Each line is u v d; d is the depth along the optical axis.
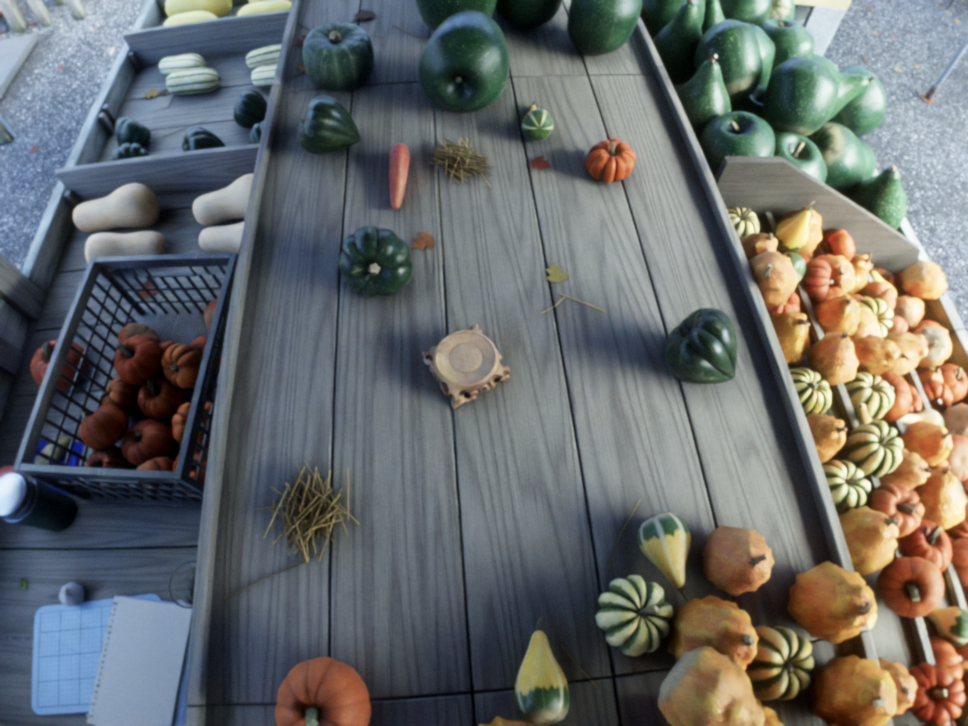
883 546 0.744
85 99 3.007
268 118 1.118
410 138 1.118
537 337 0.897
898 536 0.804
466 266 0.963
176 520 1.114
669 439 0.817
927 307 1.364
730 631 0.586
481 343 0.842
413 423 0.825
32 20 3.525
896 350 0.960
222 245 1.385
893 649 0.762
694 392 0.854
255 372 0.862
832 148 1.257
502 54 1.046
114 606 1.009
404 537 0.746
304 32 1.314
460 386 0.809
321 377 0.859
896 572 0.756
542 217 1.019
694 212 1.032
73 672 0.955
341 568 0.724
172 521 1.112
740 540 0.667
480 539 0.746
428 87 1.087
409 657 0.673
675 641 0.640
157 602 1.021
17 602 1.013
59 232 1.448
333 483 0.780
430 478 0.786
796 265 1.030
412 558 0.733
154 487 1.010
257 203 1.009
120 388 1.139
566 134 1.130
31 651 0.970
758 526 0.754
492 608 0.704
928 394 1.155
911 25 3.585
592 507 0.768
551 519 0.760
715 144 1.117
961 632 0.746
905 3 3.760
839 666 0.607
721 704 0.513
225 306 1.099
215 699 0.640
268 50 1.782
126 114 1.743
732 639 0.583
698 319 0.795
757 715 0.519
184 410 1.074
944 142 2.930
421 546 0.740
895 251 1.332
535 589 0.716
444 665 0.669
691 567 0.728
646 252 0.984
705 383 0.828
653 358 0.881
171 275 1.197
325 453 0.801
